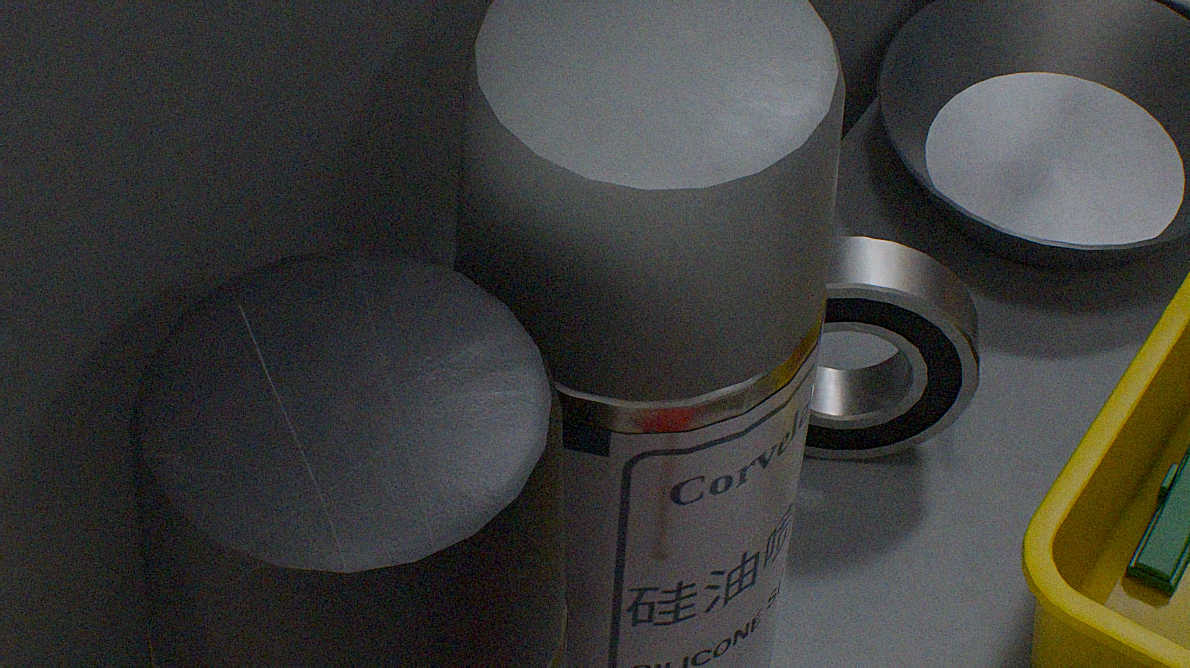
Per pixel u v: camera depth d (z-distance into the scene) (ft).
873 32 2.208
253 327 1.220
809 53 1.355
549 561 1.236
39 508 1.302
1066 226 2.180
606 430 1.424
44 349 1.239
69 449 1.303
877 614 1.934
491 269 1.391
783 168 1.314
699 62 1.348
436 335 1.221
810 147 1.325
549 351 1.395
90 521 1.356
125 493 1.377
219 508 1.152
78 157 1.191
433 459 1.174
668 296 1.345
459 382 1.203
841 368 2.087
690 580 1.537
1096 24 2.282
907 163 2.122
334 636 1.165
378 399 1.195
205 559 1.153
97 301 1.263
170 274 1.316
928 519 1.993
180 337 1.216
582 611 1.557
